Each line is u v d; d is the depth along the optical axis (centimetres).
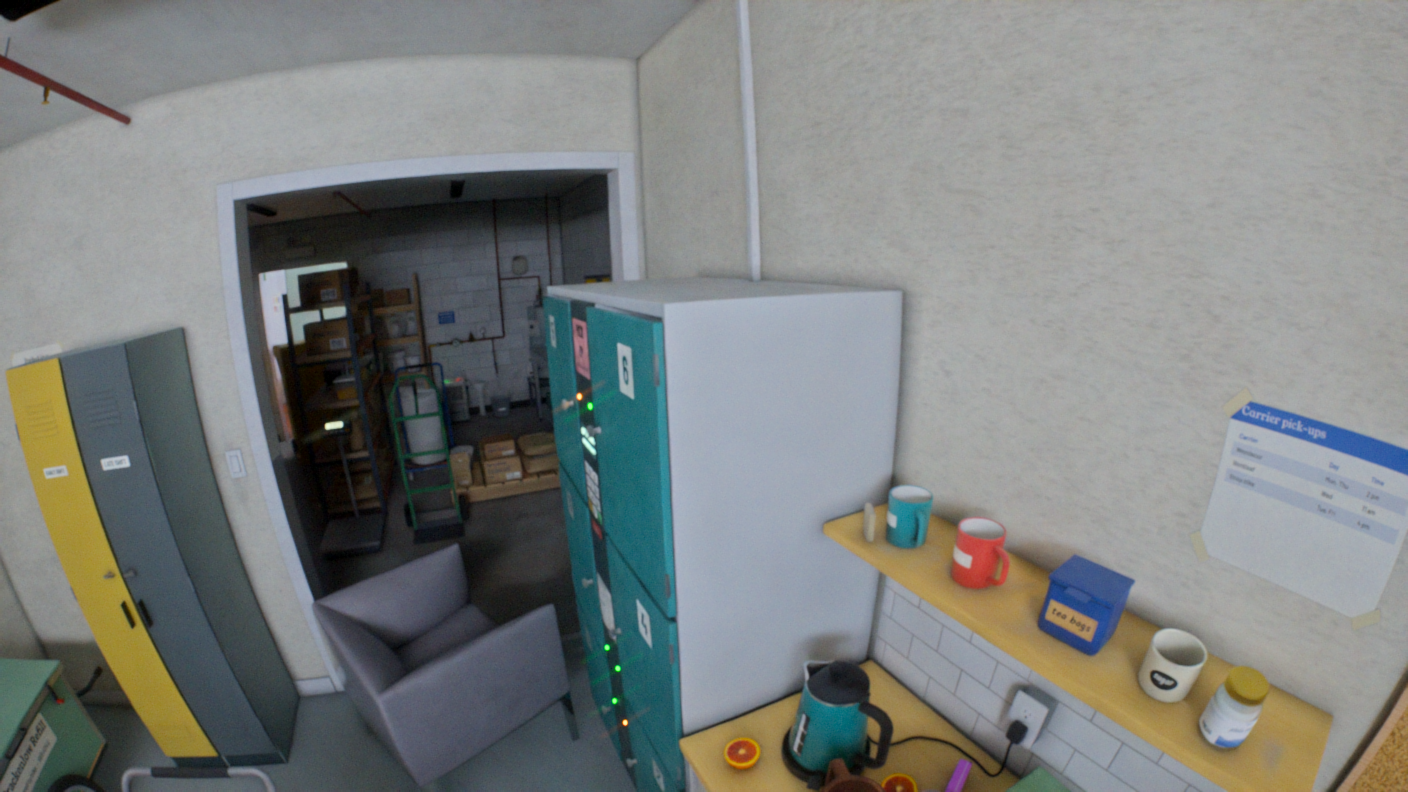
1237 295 44.2
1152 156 51.2
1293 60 27.8
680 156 182.6
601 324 105.9
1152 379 57.6
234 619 160.0
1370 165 22.7
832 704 83.2
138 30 85.5
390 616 181.3
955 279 88.9
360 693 140.1
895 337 101.2
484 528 380.7
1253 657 40.9
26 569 129.7
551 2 145.8
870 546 91.3
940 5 76.0
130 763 128.1
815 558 105.3
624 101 208.4
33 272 118.5
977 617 68.2
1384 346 25.5
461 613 208.9
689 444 87.6
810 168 120.7
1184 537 53.5
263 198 167.1
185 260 152.2
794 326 90.9
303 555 198.9
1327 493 33.5
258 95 149.9
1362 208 25.4
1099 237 62.0
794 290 101.4
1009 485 83.3
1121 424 62.9
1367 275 26.6
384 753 177.2
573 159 205.6
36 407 100.2
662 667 102.8
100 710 148.3
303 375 497.2
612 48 192.0
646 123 205.9
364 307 568.8
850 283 115.4
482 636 159.8
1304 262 34.6
